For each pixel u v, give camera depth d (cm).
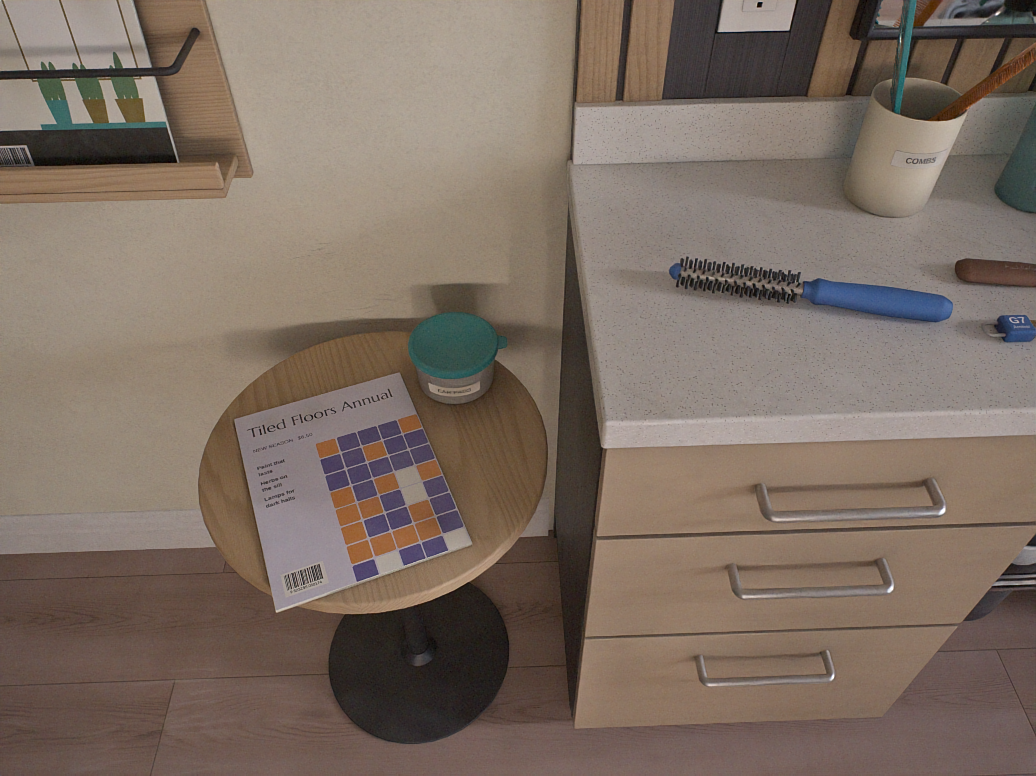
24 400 122.2
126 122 84.7
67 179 85.4
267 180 96.0
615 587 88.7
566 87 88.8
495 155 94.7
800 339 72.3
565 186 98.1
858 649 102.4
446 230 102.2
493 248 104.5
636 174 90.6
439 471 93.2
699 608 92.9
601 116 87.6
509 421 98.9
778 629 97.5
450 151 94.1
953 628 99.0
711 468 73.4
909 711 129.4
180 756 125.4
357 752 125.7
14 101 83.0
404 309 111.6
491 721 128.8
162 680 133.7
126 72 75.4
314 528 88.1
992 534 83.4
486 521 89.1
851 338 72.4
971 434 68.5
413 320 113.1
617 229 83.6
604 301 76.0
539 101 89.9
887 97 83.6
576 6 82.5
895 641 101.1
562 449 121.8
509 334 115.7
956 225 83.7
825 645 101.2
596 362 70.7
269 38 83.8
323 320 112.5
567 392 109.1
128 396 122.3
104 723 128.9
